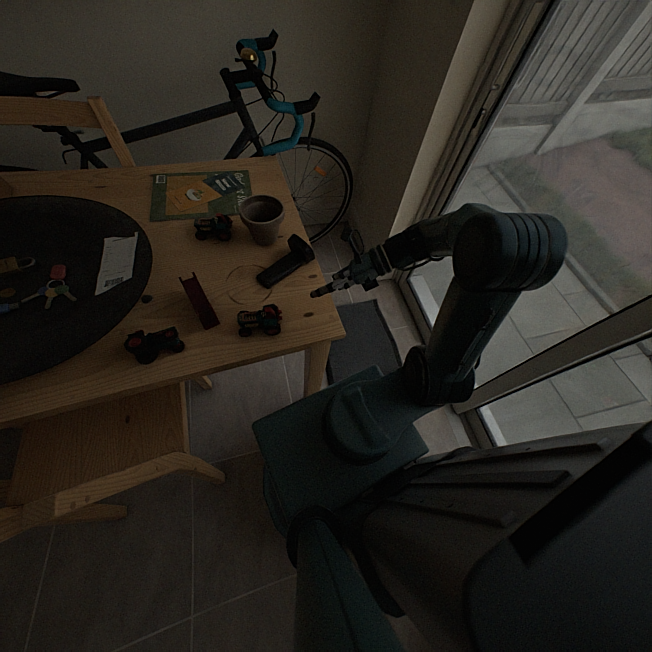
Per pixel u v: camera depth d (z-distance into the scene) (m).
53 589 0.950
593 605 0.138
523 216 0.302
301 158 1.514
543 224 0.296
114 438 0.772
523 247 0.288
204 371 0.604
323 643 0.112
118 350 0.599
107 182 0.841
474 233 0.317
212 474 0.978
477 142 0.967
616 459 0.242
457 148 1.041
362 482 0.496
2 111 0.759
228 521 1.071
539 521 0.319
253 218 0.769
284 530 0.879
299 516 0.457
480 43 0.832
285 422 0.532
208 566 1.005
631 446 0.228
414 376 0.465
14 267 0.617
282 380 1.361
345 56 1.195
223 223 0.743
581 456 0.192
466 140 1.005
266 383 1.345
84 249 0.669
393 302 1.656
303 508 0.464
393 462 0.518
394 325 1.580
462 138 1.010
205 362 0.606
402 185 1.226
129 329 0.624
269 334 0.644
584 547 0.148
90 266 0.653
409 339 1.546
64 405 0.538
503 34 0.805
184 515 1.066
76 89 0.826
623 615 0.138
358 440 0.459
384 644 0.105
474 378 0.453
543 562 0.143
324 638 0.115
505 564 0.141
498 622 0.130
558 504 0.307
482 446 1.279
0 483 0.961
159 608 0.947
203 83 1.153
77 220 0.687
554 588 0.139
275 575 1.011
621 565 0.147
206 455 1.170
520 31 0.779
